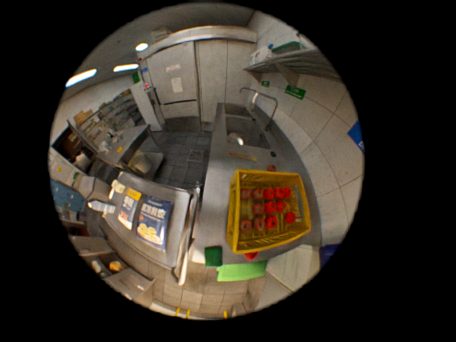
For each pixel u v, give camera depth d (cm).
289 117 38.4
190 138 195.5
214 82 108.4
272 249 15.7
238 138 95.9
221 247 20.6
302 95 19.8
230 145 54.3
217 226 26.9
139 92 118.7
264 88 63.0
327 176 11.4
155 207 34.0
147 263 41.2
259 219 22.2
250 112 96.7
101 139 153.9
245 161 45.8
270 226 19.6
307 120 22.6
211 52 60.4
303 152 29.1
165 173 139.0
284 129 46.6
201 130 205.0
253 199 31.3
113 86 118.8
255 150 50.9
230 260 16.7
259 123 76.2
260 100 79.7
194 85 111.0
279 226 21.7
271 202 25.3
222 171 42.7
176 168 144.8
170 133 216.9
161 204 36.5
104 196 70.4
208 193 36.0
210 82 109.3
